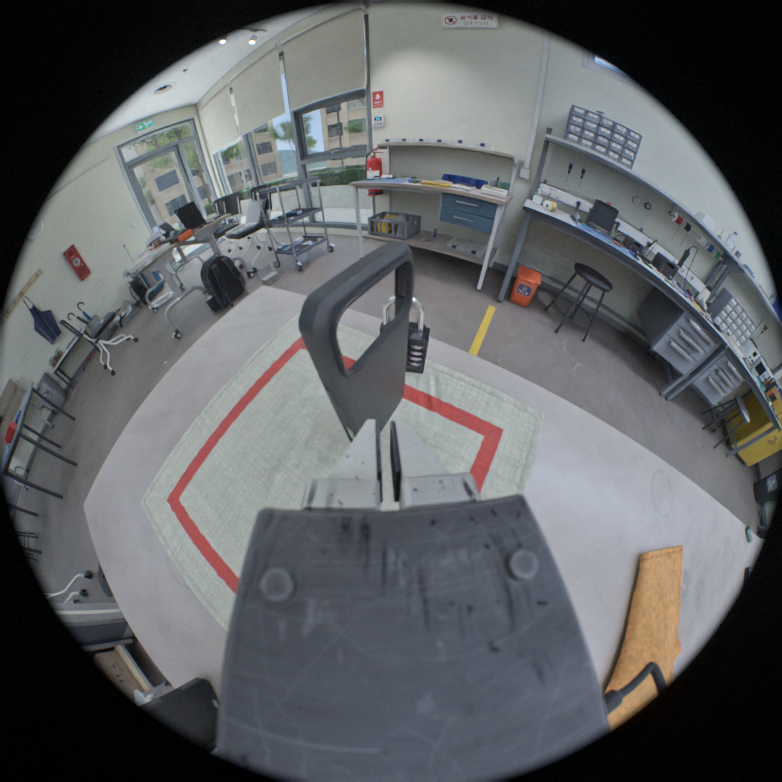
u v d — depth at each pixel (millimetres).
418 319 207
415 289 1595
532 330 1377
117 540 130
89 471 741
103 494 158
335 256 1972
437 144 1007
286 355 287
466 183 1196
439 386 257
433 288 1607
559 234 1255
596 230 887
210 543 159
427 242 1648
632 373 1197
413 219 1578
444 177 1262
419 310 198
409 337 219
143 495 173
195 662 77
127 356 1403
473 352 1250
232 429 228
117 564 111
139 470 190
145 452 205
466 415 237
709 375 632
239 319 342
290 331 313
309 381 263
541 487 193
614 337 1414
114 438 919
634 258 695
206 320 1533
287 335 309
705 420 912
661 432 916
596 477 191
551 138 610
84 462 767
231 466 205
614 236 959
